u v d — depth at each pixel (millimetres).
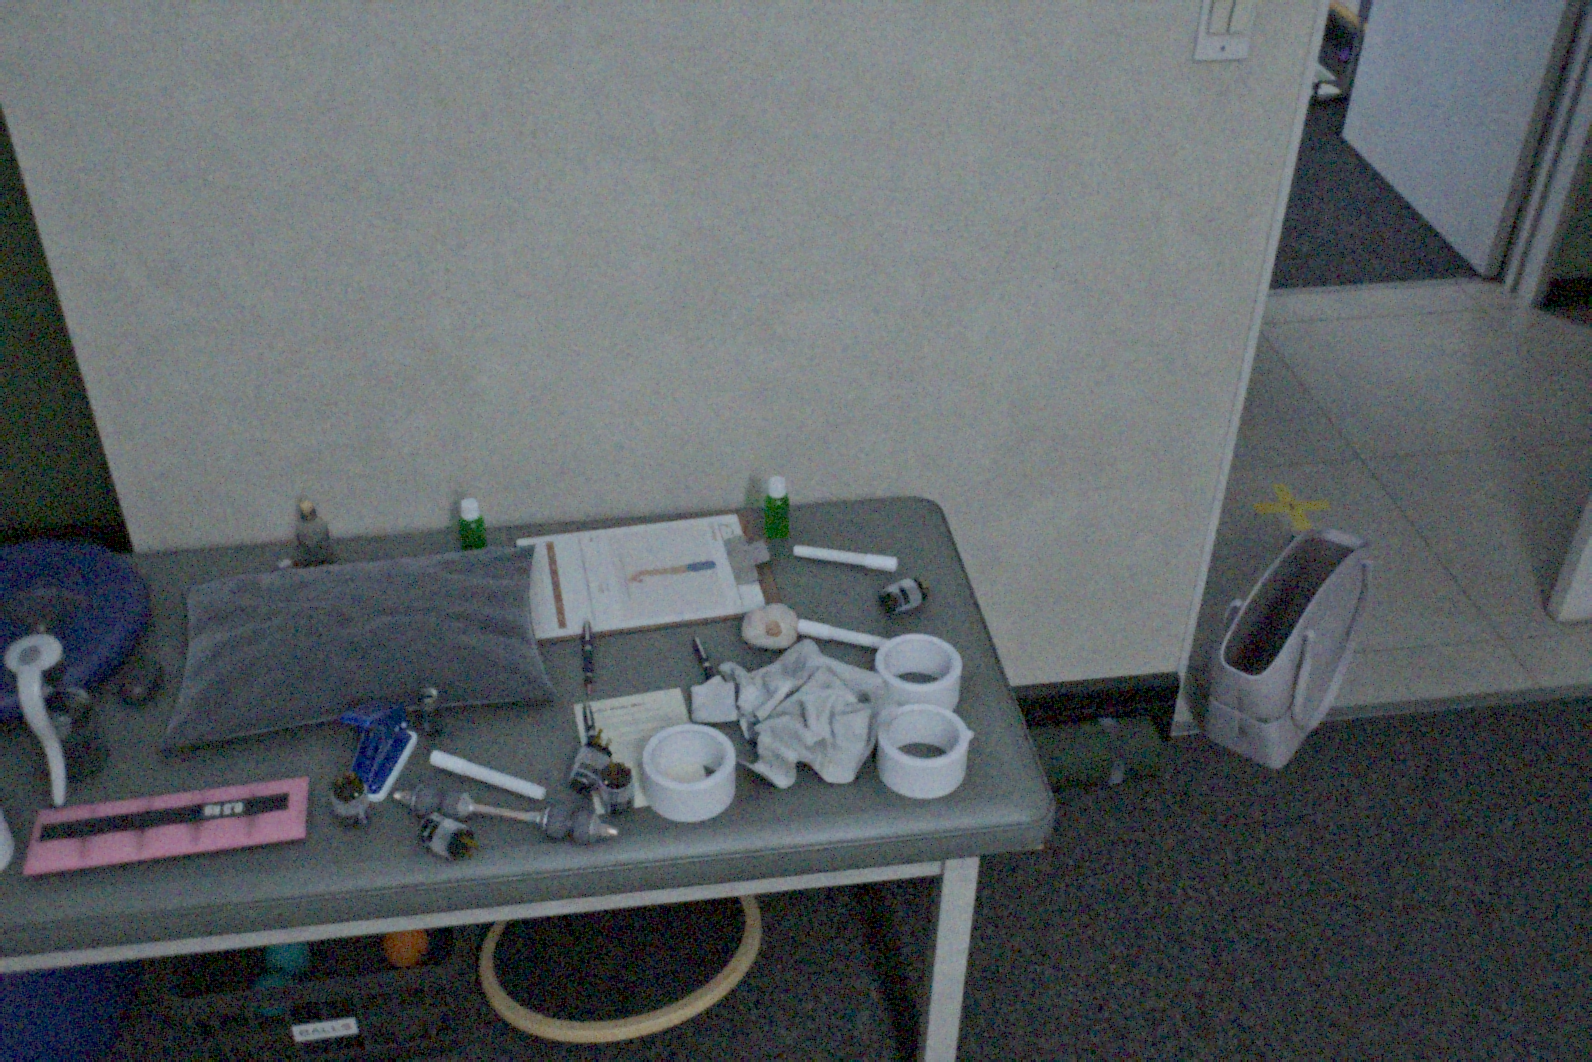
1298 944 2304
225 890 1609
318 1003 2012
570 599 1985
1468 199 4077
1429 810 2525
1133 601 2482
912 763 1694
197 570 2029
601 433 2154
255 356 2009
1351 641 2657
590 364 2087
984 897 2368
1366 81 4596
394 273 1970
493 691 1802
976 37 1898
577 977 2138
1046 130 1983
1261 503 3210
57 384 2709
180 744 1738
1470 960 2285
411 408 2087
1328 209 4364
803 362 2133
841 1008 2203
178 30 1759
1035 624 2480
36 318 2633
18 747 1765
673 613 1965
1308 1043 2167
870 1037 2165
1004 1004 2212
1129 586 2462
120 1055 2127
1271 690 2422
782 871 1695
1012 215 2047
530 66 1840
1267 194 2083
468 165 1900
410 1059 2128
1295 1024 2191
